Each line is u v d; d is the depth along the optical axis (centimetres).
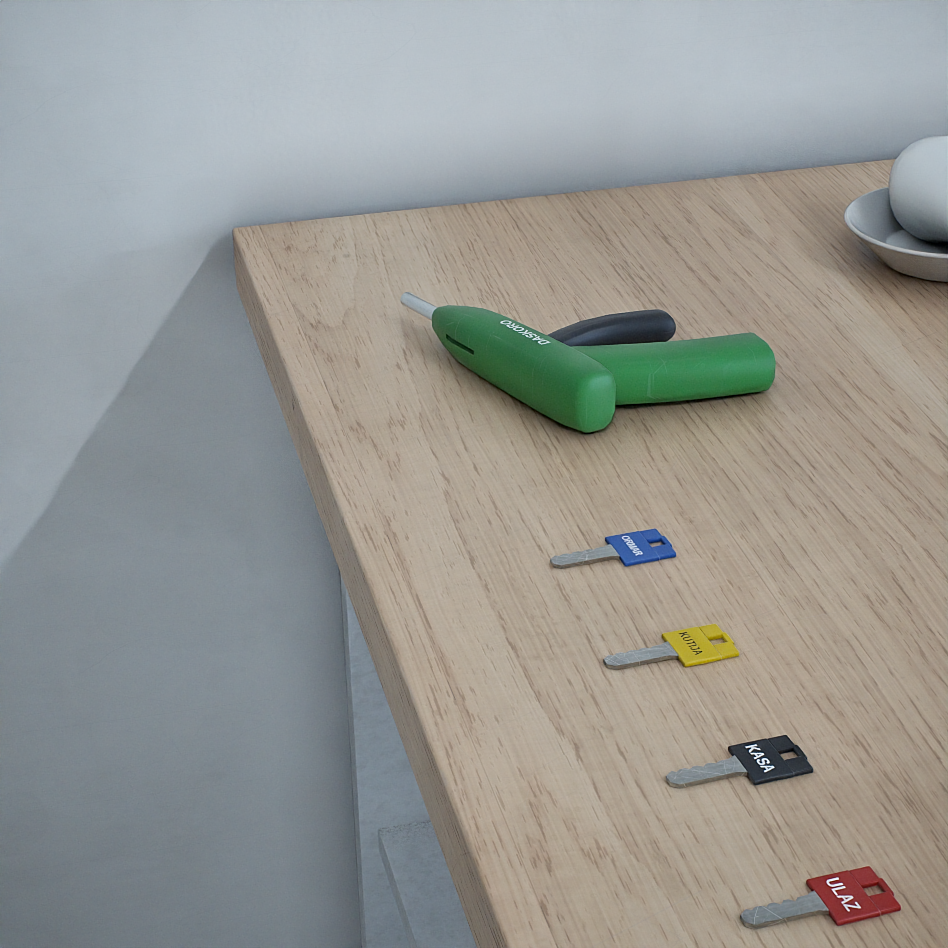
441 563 95.0
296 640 144.0
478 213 130.6
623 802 79.9
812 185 133.3
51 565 137.8
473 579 93.8
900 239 123.5
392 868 144.3
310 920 153.9
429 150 131.6
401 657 88.6
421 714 85.1
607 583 93.3
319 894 153.1
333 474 102.4
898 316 116.4
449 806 80.7
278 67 127.4
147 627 141.2
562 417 104.8
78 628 140.1
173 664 142.8
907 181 120.2
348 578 99.4
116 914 150.1
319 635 144.2
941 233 119.3
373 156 131.0
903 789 80.2
